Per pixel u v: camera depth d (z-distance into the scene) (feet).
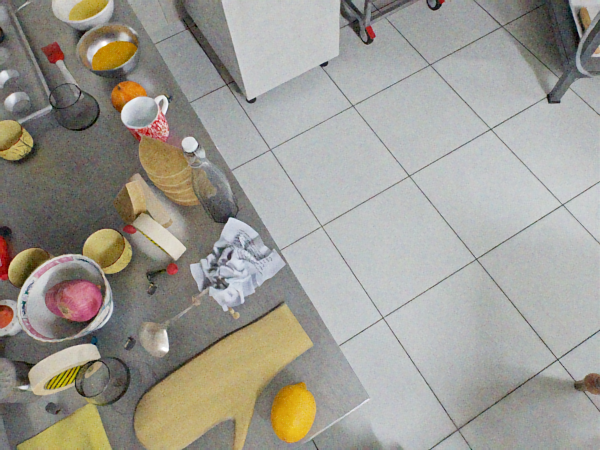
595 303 5.641
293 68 6.727
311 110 7.063
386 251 6.060
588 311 5.606
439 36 7.533
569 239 5.993
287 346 2.765
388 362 5.486
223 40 6.154
